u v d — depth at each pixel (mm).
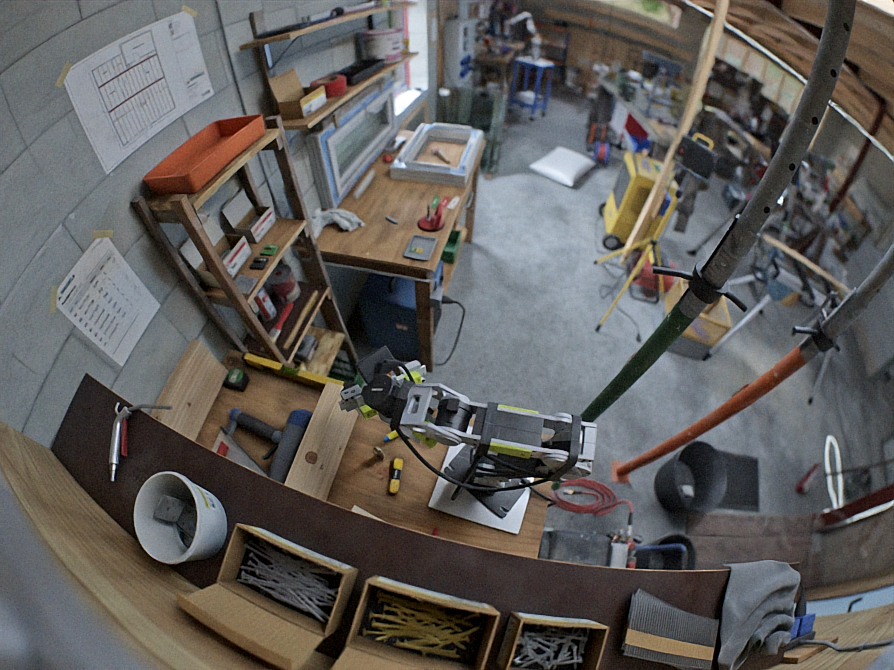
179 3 416
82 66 288
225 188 921
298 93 964
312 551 411
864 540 743
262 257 962
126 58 386
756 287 2506
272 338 1207
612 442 1799
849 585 600
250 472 472
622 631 338
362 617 354
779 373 679
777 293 1566
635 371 883
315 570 375
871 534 696
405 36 2059
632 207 2275
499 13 4093
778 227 1719
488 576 401
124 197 573
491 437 544
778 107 3613
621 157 3644
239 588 339
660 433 1809
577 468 548
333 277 1879
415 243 1385
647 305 2332
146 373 781
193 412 926
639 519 1552
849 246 3412
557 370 2052
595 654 294
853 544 840
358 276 2227
